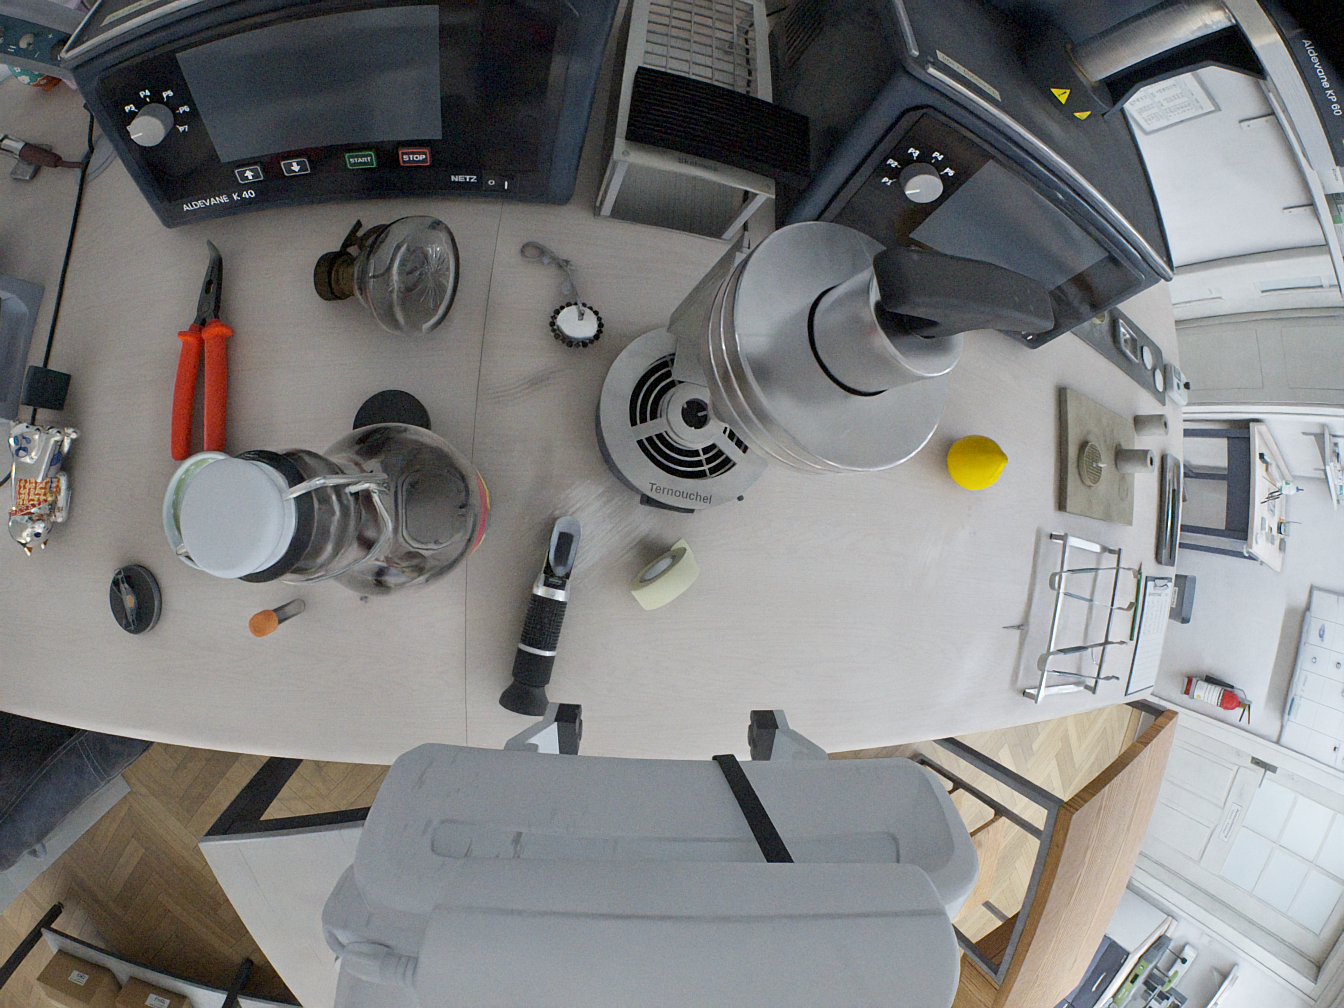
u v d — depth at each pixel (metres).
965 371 0.460
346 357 0.343
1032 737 1.971
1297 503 1.098
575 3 0.156
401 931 0.120
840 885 0.051
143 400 0.302
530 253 0.356
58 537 0.297
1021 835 2.138
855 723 0.508
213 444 0.313
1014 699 0.569
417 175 0.283
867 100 0.218
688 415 0.365
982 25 0.166
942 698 0.533
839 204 0.316
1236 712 1.502
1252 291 0.629
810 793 0.158
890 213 0.312
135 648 0.339
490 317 0.362
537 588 0.388
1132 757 0.678
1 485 0.257
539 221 0.351
